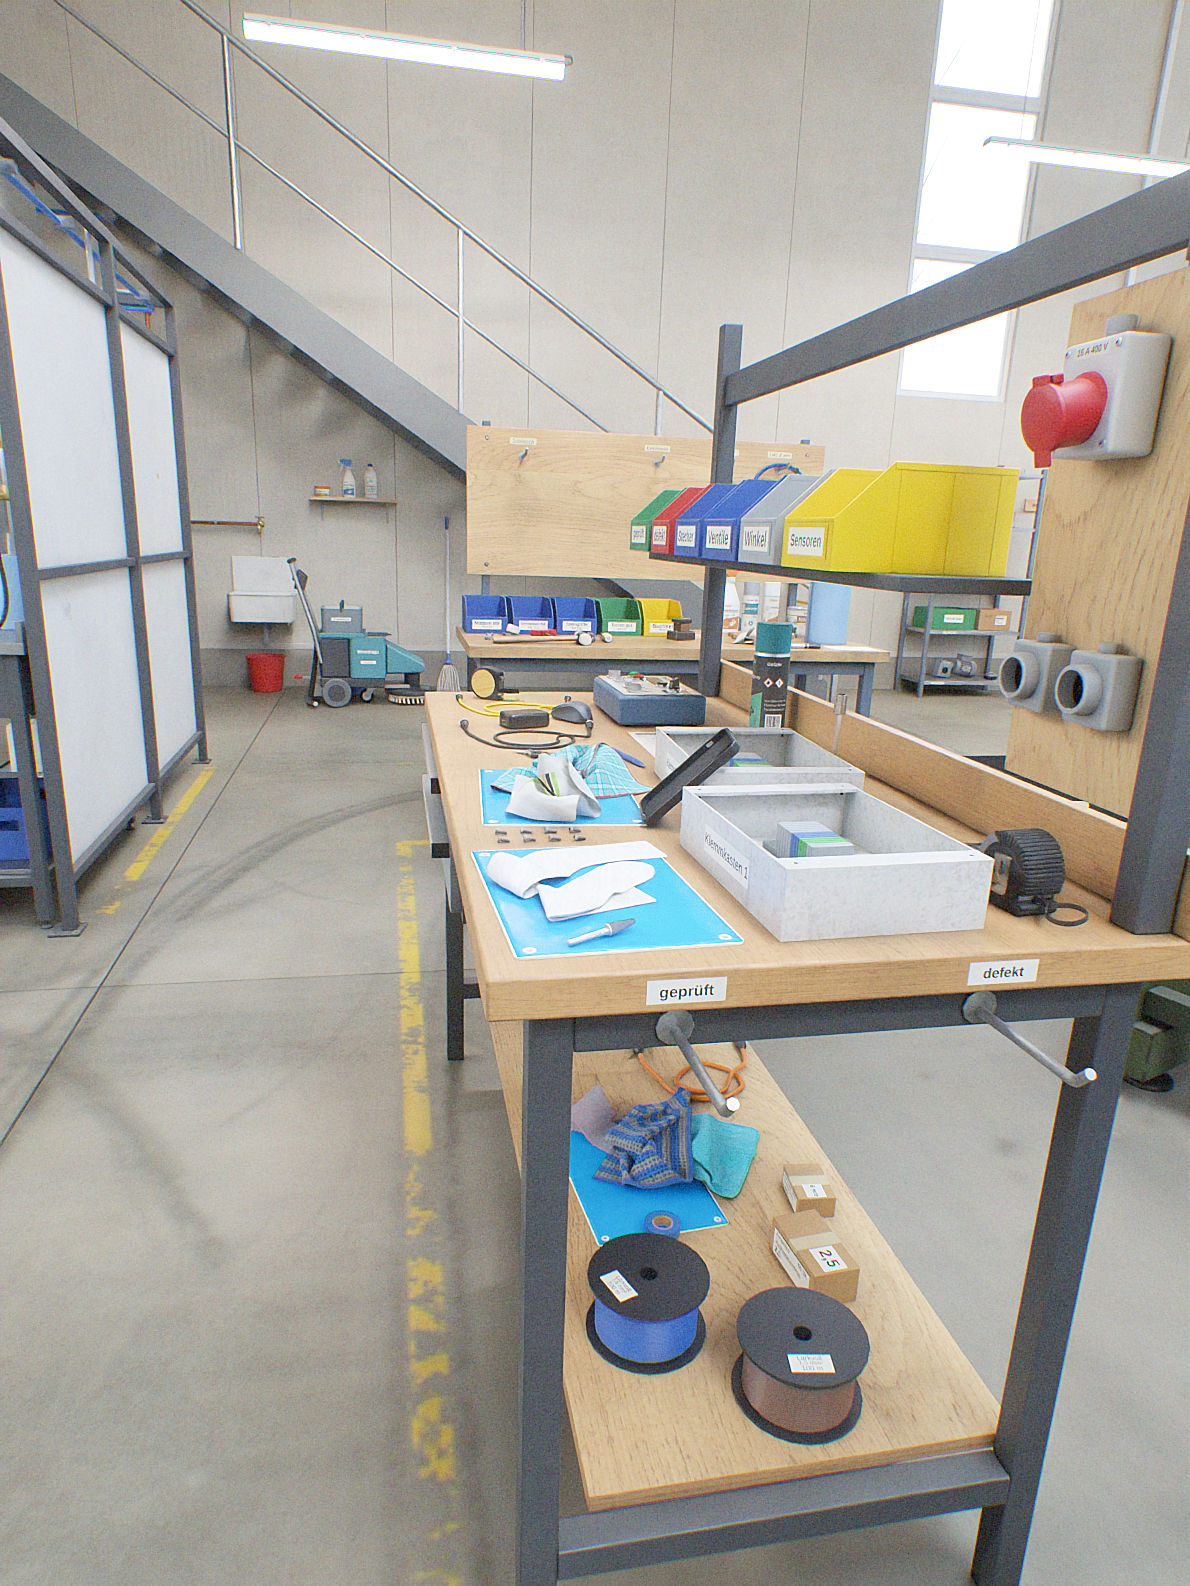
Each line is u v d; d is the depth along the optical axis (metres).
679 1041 0.865
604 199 7.304
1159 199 0.919
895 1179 2.020
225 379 7.157
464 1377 1.509
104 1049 2.402
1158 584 0.936
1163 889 0.947
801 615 4.004
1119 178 7.984
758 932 0.932
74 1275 1.683
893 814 1.111
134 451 4.047
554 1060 0.882
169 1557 1.233
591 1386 1.231
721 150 7.363
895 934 0.938
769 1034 0.918
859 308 7.874
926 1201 1.955
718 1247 1.482
